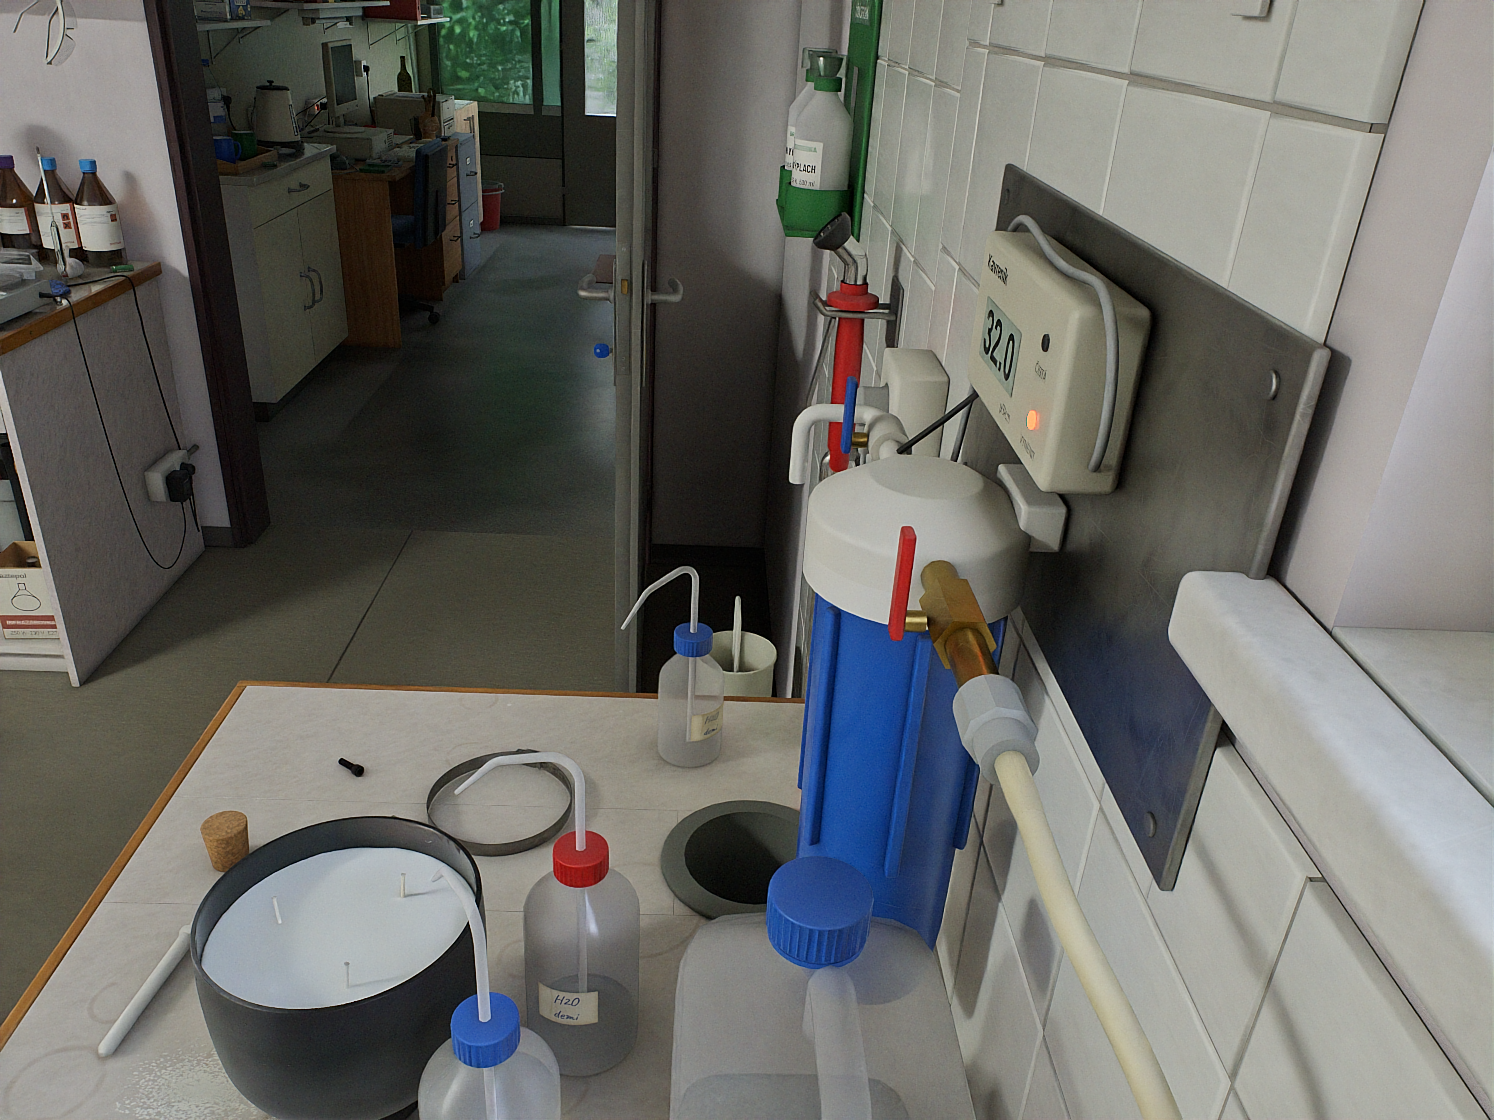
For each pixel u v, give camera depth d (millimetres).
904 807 619
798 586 2169
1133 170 518
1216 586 377
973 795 649
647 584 3177
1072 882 563
